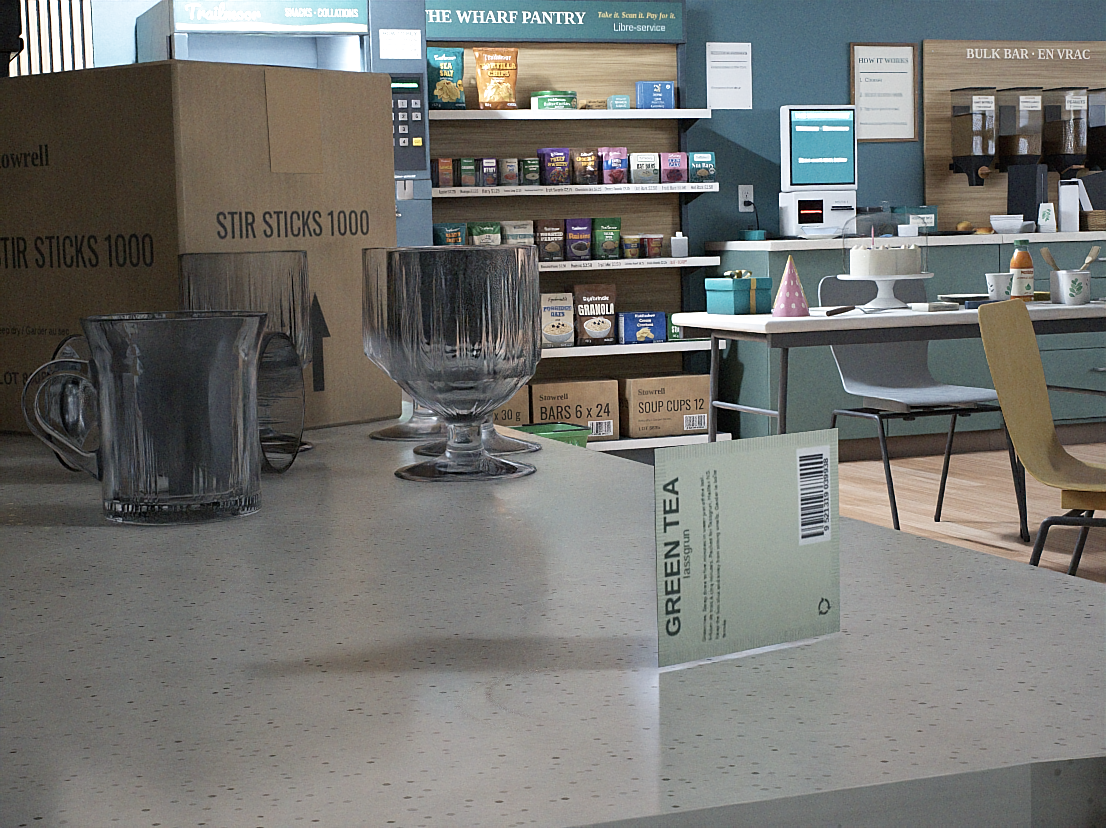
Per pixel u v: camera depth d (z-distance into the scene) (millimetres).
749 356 8042
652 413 7937
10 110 1304
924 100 8691
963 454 8263
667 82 8147
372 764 485
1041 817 474
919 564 745
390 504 946
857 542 799
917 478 7539
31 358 1315
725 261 8202
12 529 897
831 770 469
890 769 469
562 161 7757
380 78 1349
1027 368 4144
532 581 730
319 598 707
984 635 616
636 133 8200
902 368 6308
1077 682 551
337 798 456
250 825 437
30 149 1295
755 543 597
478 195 7630
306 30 6857
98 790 468
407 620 663
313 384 1309
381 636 638
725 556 590
